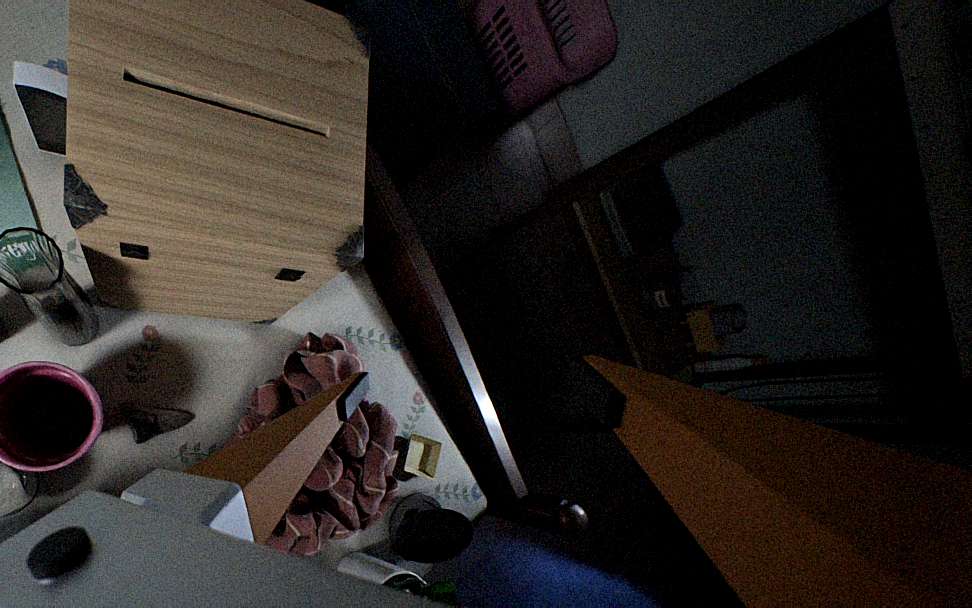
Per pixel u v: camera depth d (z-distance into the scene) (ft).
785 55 3.095
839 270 3.485
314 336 1.923
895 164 2.350
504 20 3.747
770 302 3.937
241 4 0.970
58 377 1.385
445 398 2.344
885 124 2.304
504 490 2.399
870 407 3.806
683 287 3.794
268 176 1.006
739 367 4.057
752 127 3.417
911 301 2.579
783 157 3.378
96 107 0.876
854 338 3.639
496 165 4.524
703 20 3.303
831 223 3.376
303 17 1.022
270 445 0.223
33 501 1.611
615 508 5.369
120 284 1.382
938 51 2.036
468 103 3.066
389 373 2.130
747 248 3.851
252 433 0.254
